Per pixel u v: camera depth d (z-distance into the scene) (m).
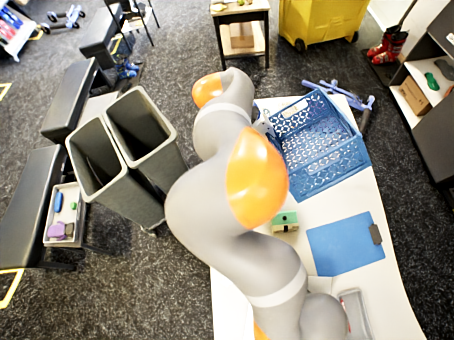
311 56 2.490
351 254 0.913
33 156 1.715
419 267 1.456
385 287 0.834
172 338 1.462
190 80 2.504
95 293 1.648
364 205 0.997
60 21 3.872
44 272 1.763
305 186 0.685
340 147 0.591
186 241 0.405
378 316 0.793
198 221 0.368
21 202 1.523
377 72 2.290
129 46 2.871
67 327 1.553
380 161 1.852
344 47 2.528
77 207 1.451
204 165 0.387
